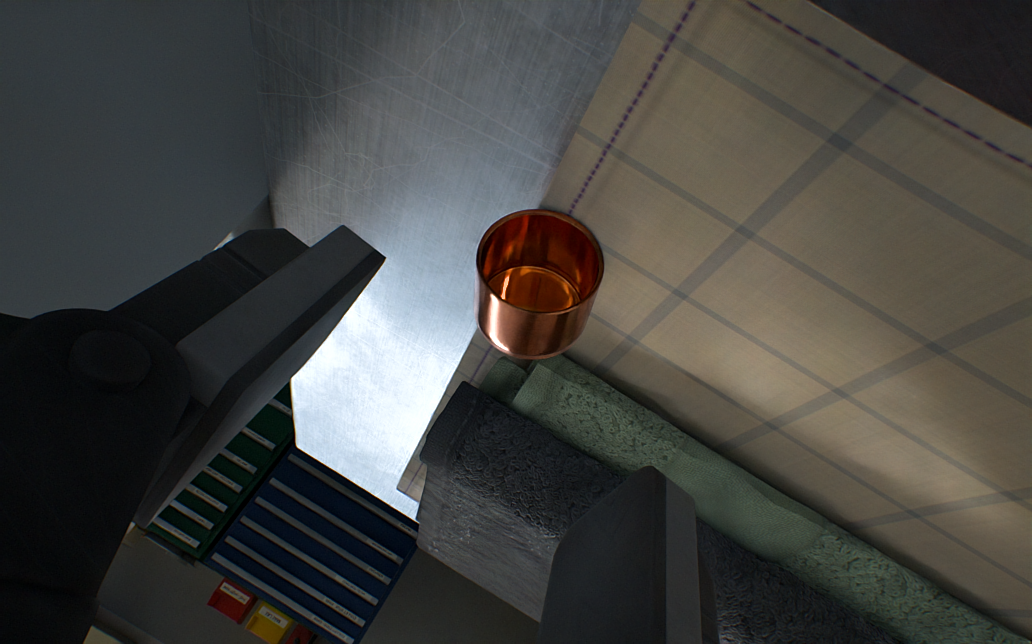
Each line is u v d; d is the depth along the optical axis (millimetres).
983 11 99
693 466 174
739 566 178
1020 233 97
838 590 182
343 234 88
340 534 3115
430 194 159
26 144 197
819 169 104
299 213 198
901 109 91
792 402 152
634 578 82
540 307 150
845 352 132
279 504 3105
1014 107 92
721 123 106
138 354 54
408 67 131
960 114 89
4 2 213
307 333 73
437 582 3716
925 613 176
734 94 101
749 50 95
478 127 134
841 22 87
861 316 123
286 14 136
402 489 396
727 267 129
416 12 120
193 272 73
